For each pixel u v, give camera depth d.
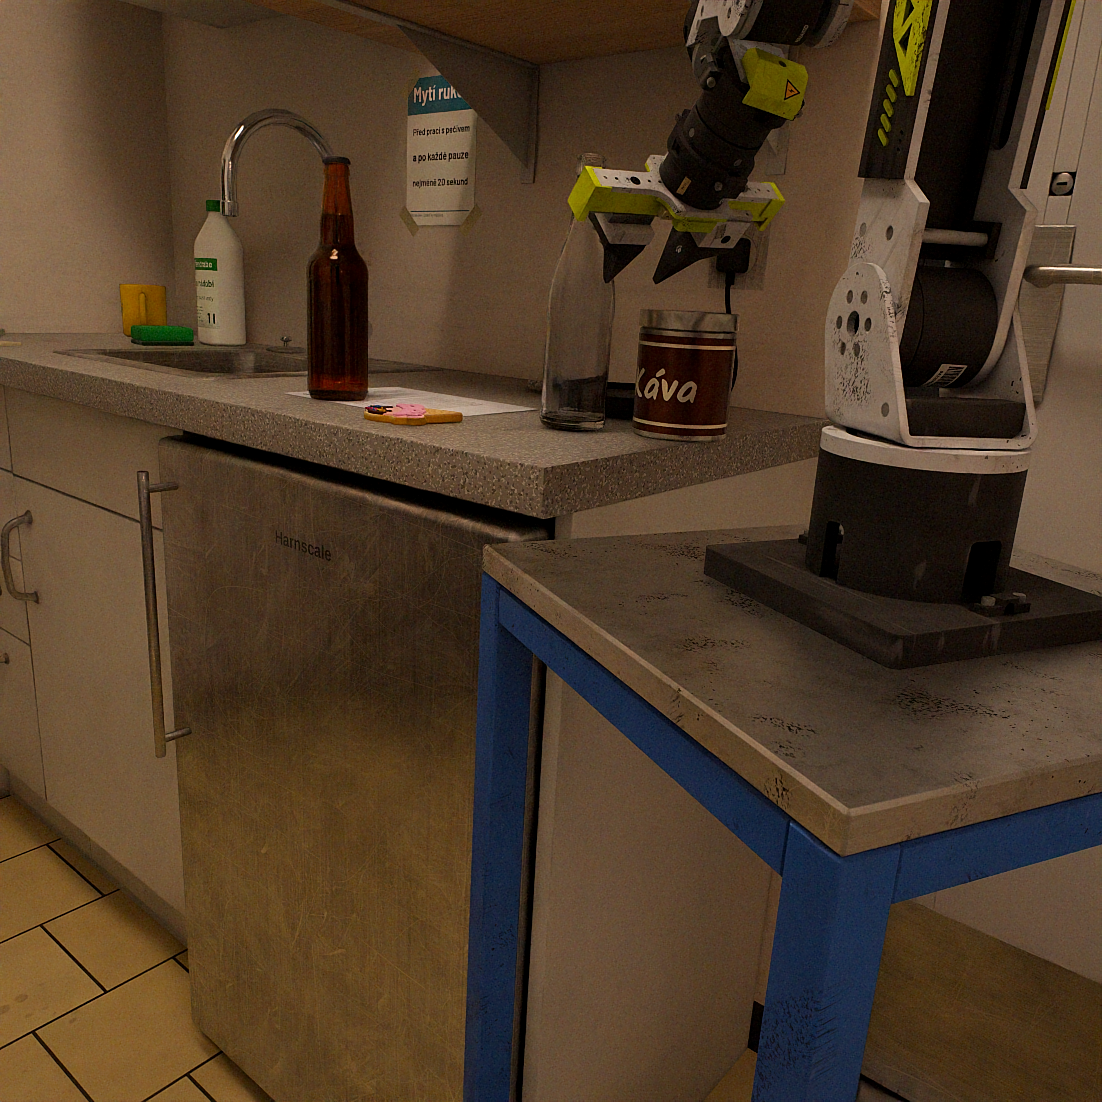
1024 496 1.035
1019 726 0.337
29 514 1.411
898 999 1.239
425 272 1.483
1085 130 0.939
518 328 1.382
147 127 1.837
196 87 1.782
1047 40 0.404
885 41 0.424
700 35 0.660
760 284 1.129
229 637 1.032
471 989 0.611
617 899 0.938
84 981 1.400
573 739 0.811
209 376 1.152
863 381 0.440
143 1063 1.261
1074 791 0.317
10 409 1.394
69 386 1.171
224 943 1.170
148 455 1.155
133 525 1.212
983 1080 1.183
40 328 1.765
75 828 1.695
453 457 0.759
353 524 0.857
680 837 1.019
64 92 1.710
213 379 1.151
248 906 1.113
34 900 1.571
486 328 1.422
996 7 0.425
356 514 0.852
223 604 1.028
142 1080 1.234
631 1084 1.060
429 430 0.847
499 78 1.234
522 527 0.746
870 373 0.433
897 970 1.233
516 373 1.400
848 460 0.432
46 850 1.706
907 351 0.430
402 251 1.507
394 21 1.083
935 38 0.396
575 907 0.877
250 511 0.961
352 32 1.157
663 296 1.217
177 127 1.845
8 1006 1.345
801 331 1.107
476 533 0.758
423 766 0.854
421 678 0.834
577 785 0.833
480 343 1.435
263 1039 1.149
